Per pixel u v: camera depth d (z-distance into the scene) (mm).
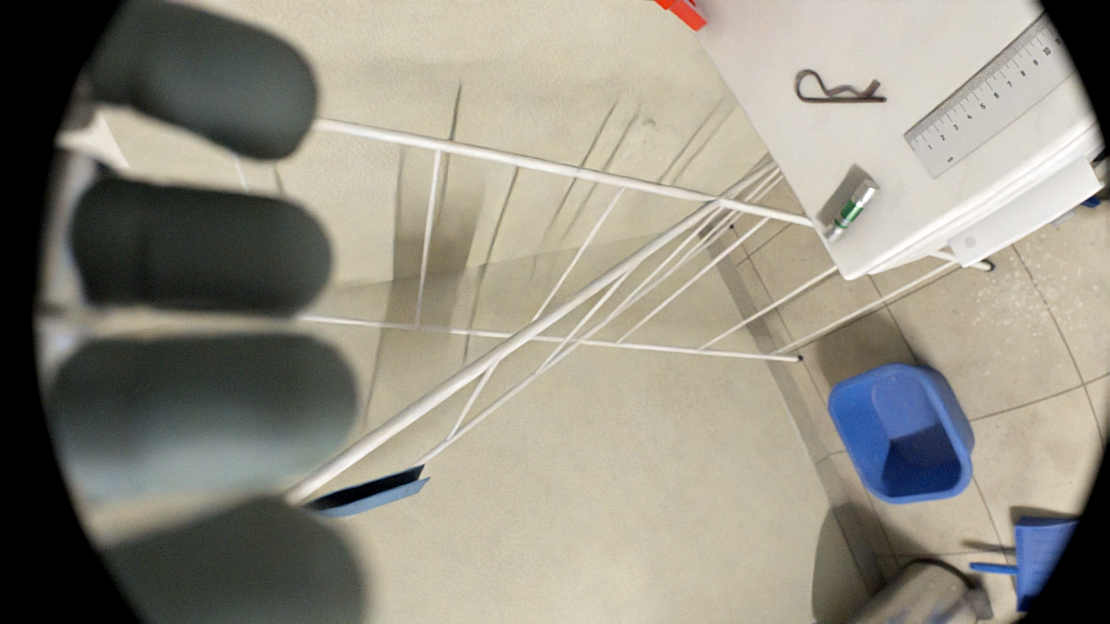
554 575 1016
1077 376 791
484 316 1221
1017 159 241
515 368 1190
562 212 1185
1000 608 959
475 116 774
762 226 1459
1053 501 847
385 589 897
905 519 1197
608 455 1176
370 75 623
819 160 359
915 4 269
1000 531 966
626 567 1074
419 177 862
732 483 1258
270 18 493
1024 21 215
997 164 252
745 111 412
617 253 1458
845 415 1202
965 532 1048
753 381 1427
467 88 713
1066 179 271
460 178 910
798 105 364
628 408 1249
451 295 1215
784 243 1400
